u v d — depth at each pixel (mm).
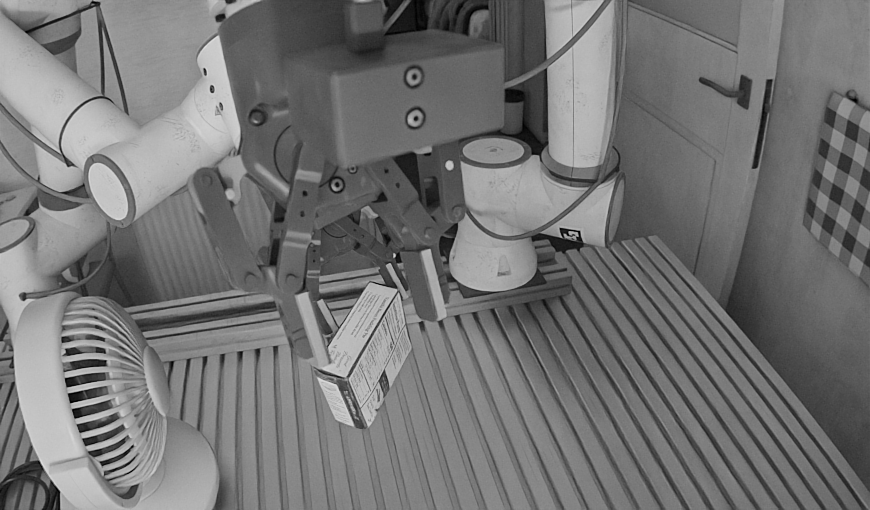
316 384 919
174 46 1751
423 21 6000
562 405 854
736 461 734
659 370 893
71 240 891
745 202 1475
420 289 319
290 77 209
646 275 1111
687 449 762
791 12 1317
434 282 312
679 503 692
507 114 3732
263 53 249
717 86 1384
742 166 1443
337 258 2308
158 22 1695
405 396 879
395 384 900
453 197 315
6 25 557
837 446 1359
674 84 1673
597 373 898
